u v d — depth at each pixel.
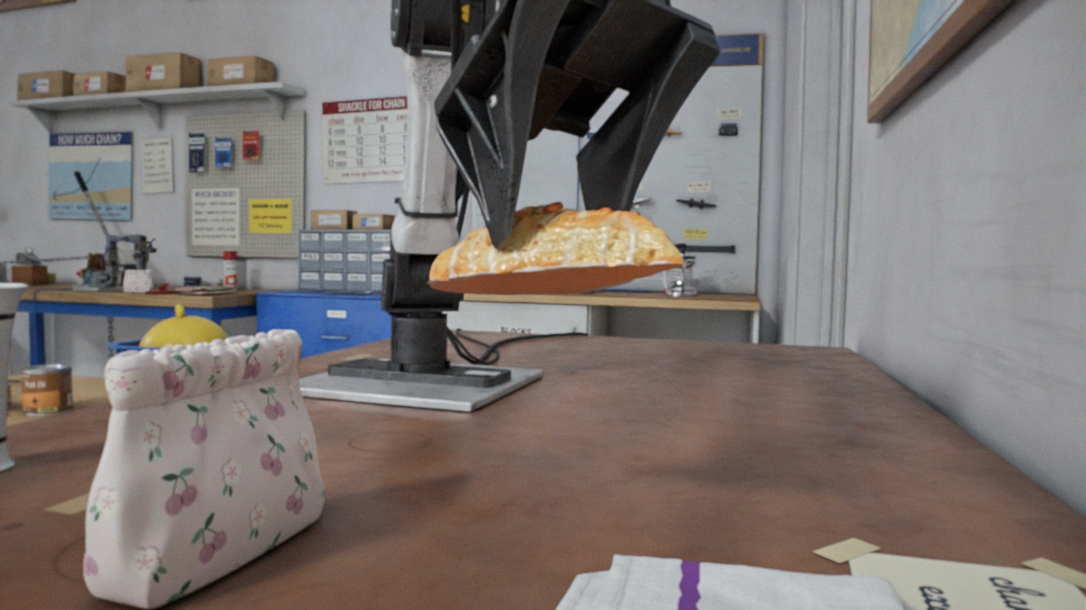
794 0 2.761
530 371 0.868
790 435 0.609
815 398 0.777
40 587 0.300
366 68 3.637
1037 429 0.517
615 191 0.370
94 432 0.564
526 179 3.434
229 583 0.313
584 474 0.489
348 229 3.543
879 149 1.121
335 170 3.706
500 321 3.029
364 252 3.458
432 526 0.389
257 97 3.769
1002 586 0.320
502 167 0.336
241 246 3.848
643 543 0.371
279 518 0.351
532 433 0.601
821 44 2.294
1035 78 0.537
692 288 2.928
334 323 3.235
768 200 3.210
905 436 0.609
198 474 0.302
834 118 2.287
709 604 0.286
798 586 0.295
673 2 3.255
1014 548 0.365
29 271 3.723
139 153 4.005
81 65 4.072
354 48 3.647
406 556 0.348
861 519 0.409
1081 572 0.334
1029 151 0.548
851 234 1.358
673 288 2.927
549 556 0.353
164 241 3.997
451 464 0.506
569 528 0.390
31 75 3.936
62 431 0.563
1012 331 0.572
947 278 0.752
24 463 0.475
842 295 1.400
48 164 4.172
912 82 0.850
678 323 3.308
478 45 0.328
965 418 0.677
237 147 3.818
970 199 0.685
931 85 0.831
